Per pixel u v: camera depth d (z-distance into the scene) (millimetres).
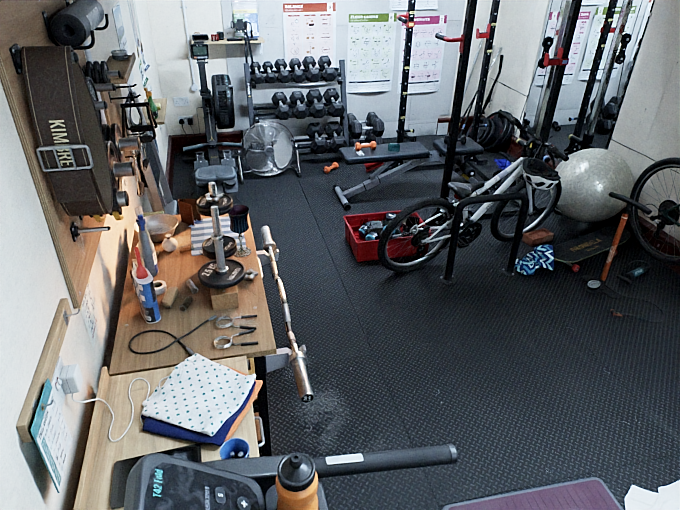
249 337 1712
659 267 3665
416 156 4301
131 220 2527
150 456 879
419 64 5466
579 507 1930
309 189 4677
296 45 5082
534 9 4863
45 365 1142
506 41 5357
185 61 4957
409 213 3179
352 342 2961
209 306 1848
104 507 1193
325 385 2682
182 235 2267
